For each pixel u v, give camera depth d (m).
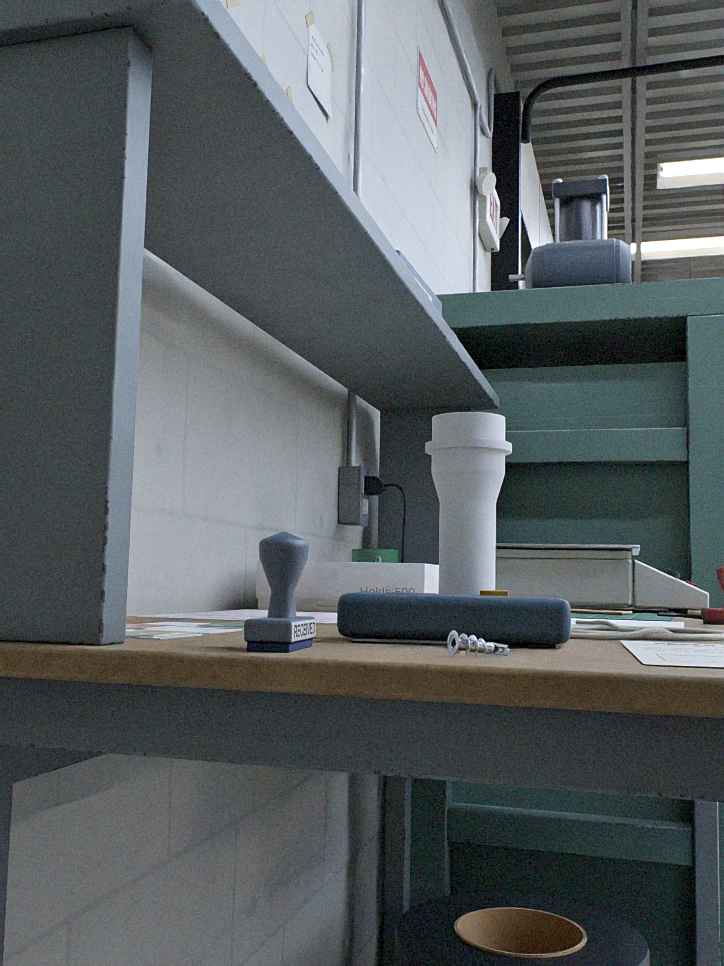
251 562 1.374
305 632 0.582
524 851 2.010
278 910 1.469
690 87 4.518
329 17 1.750
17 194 0.623
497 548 1.561
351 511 1.768
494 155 3.806
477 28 3.472
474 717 0.542
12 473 0.602
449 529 0.750
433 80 2.681
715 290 1.958
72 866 0.930
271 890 1.441
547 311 2.048
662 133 4.982
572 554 1.514
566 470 2.069
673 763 0.511
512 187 3.772
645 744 0.516
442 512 0.759
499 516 2.098
